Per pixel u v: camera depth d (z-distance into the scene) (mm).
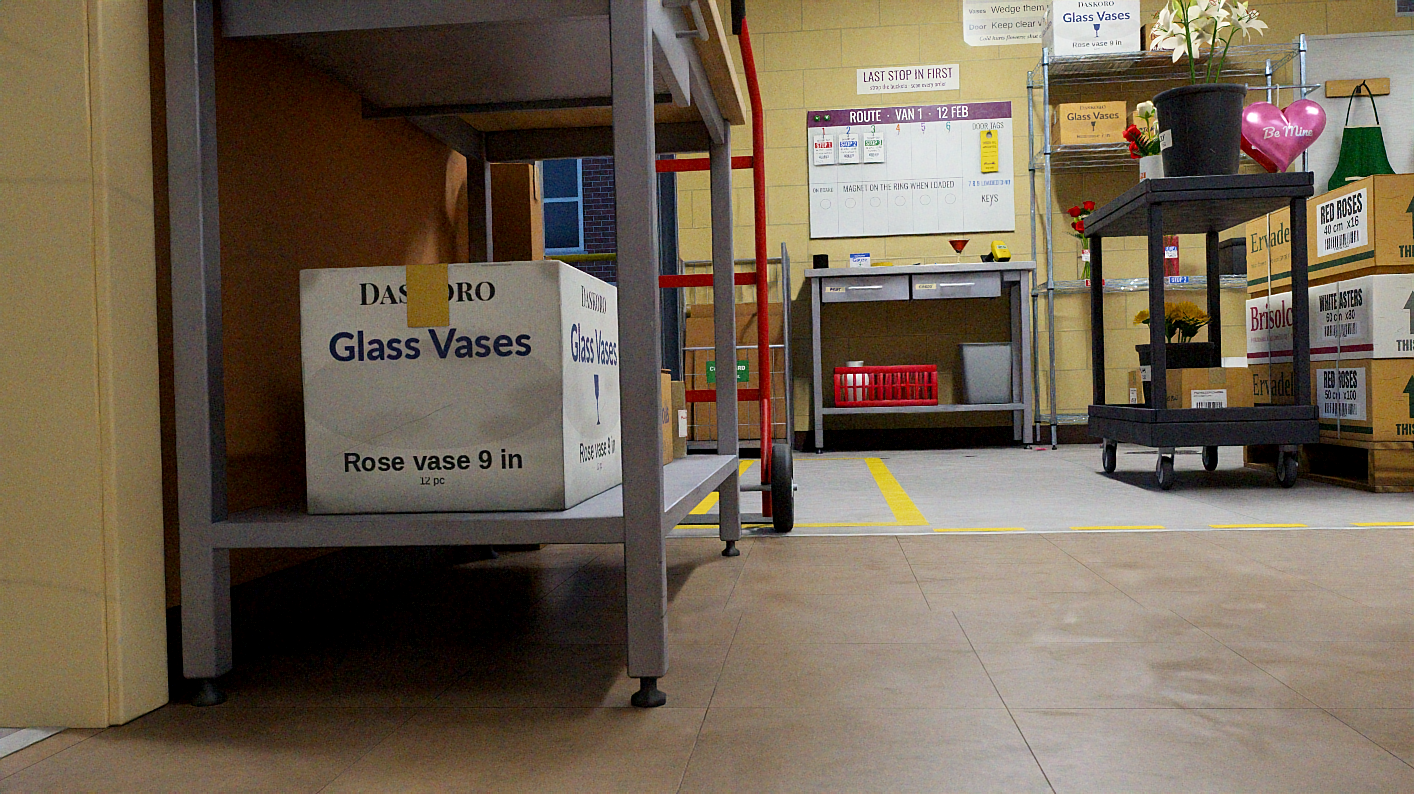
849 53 6125
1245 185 3345
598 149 2359
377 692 1331
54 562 1217
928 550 2342
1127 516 2827
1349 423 3395
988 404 5705
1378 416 3246
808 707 1222
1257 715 1151
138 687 1247
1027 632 1557
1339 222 3448
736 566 2199
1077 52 5618
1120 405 4169
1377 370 3245
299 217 1698
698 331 6111
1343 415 3433
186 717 1246
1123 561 2137
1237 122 3510
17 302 1218
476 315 1320
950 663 1396
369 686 1359
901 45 6097
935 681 1314
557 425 1315
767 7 6165
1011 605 1747
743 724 1166
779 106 6165
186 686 1362
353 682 1380
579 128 2362
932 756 1051
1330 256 3515
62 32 1210
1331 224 3503
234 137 1515
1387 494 3173
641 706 1240
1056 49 5628
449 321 1323
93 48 1212
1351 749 1039
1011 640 1511
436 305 1324
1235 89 3480
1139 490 3468
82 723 1216
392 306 1330
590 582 2059
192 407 1284
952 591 1876
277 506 1468
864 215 6109
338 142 1843
